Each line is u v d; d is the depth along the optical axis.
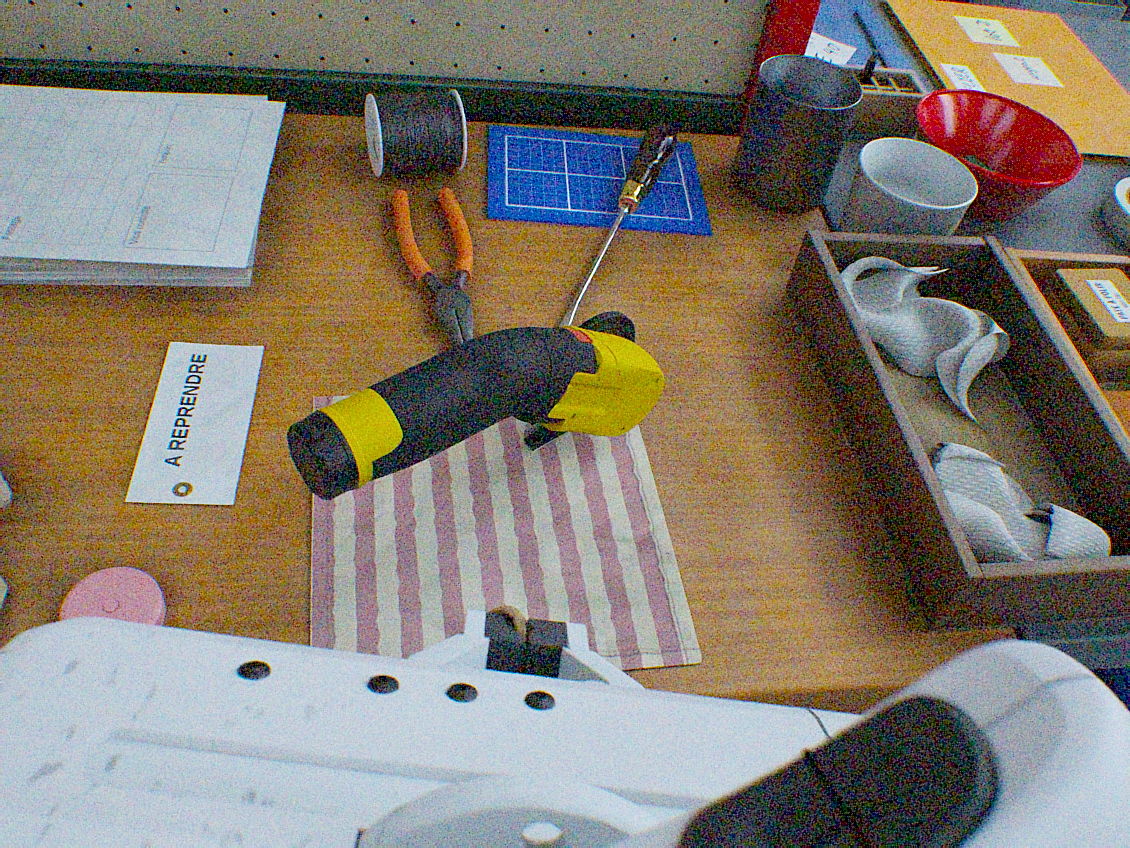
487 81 0.878
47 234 0.655
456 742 0.174
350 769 0.165
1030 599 0.556
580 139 0.865
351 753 0.165
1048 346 0.677
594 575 0.566
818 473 0.644
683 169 0.855
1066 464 0.661
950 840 0.077
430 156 0.775
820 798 0.090
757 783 0.096
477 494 0.593
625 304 0.730
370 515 0.573
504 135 0.853
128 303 0.662
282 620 0.522
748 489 0.627
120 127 0.746
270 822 0.145
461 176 0.810
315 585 0.537
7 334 0.629
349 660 0.194
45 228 0.659
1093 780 0.077
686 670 0.535
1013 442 0.681
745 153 0.825
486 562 0.562
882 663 0.554
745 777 0.178
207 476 0.576
